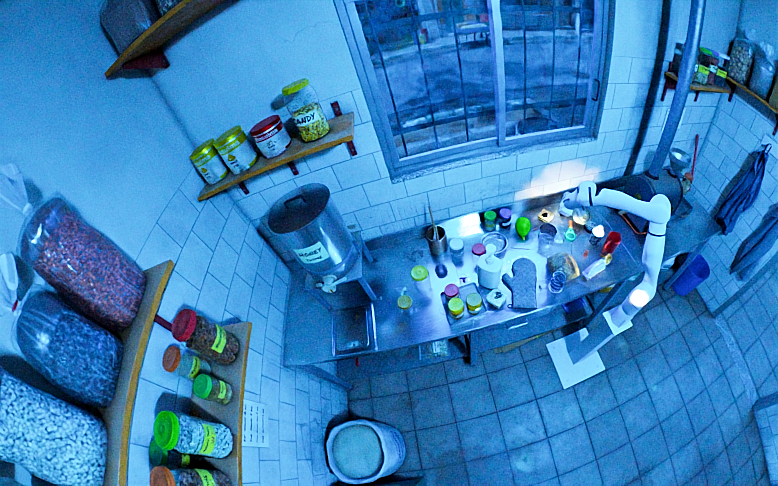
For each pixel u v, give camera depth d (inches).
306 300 58.39
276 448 36.36
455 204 57.44
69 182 13.15
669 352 56.50
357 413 70.57
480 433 60.61
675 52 30.40
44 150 9.32
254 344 42.47
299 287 61.23
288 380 48.93
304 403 51.27
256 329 44.50
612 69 35.61
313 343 51.12
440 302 51.58
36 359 5.39
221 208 42.32
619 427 49.75
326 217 39.48
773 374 29.94
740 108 30.98
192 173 35.36
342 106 37.95
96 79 14.72
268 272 54.15
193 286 31.91
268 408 39.39
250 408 34.80
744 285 41.18
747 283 39.91
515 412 62.00
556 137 49.38
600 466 44.91
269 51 28.95
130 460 12.08
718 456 28.43
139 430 15.18
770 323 40.43
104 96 16.69
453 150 50.80
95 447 6.92
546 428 56.75
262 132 31.26
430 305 51.63
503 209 57.86
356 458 48.29
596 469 44.80
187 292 30.35
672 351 56.23
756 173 30.04
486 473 53.03
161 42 20.36
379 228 59.39
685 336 56.93
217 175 34.46
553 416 58.27
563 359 67.12
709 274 54.31
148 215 25.38
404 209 56.35
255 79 31.45
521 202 59.07
